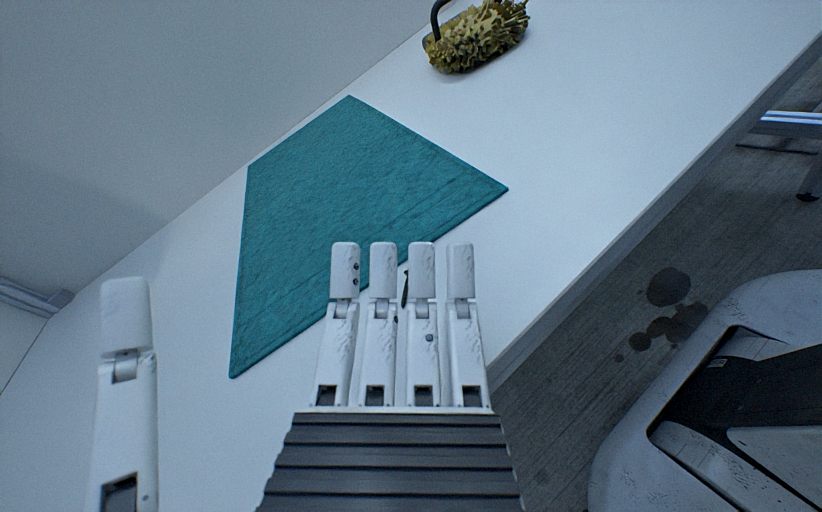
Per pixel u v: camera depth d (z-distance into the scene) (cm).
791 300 38.7
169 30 57.9
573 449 68.4
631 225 19.1
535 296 18.8
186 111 64.3
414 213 29.3
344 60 75.6
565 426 71.7
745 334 40.2
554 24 43.9
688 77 24.9
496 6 47.1
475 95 40.8
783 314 38.2
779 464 27.6
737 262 77.1
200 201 70.8
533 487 67.4
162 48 58.5
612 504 34.6
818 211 76.2
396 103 52.9
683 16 30.7
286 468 9.0
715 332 40.1
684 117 22.5
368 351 13.4
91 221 64.1
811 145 87.1
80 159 59.3
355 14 72.6
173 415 27.0
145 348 11.5
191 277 44.8
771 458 27.9
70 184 60.1
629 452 36.6
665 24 31.3
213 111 66.7
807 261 70.9
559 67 35.4
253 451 20.9
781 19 24.4
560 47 38.5
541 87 34.4
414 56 67.2
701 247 83.1
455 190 28.7
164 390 30.0
